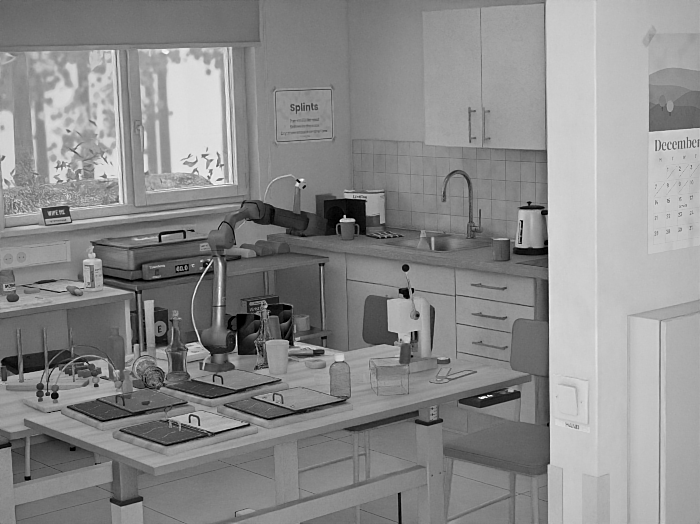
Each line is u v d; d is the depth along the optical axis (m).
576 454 2.685
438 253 6.633
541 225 6.483
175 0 7.017
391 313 4.467
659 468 2.653
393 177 7.618
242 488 5.947
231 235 4.840
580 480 2.685
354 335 7.127
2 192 6.614
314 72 7.657
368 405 4.060
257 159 7.475
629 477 2.708
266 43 7.365
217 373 4.399
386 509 5.614
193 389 4.216
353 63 7.777
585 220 2.600
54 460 6.454
